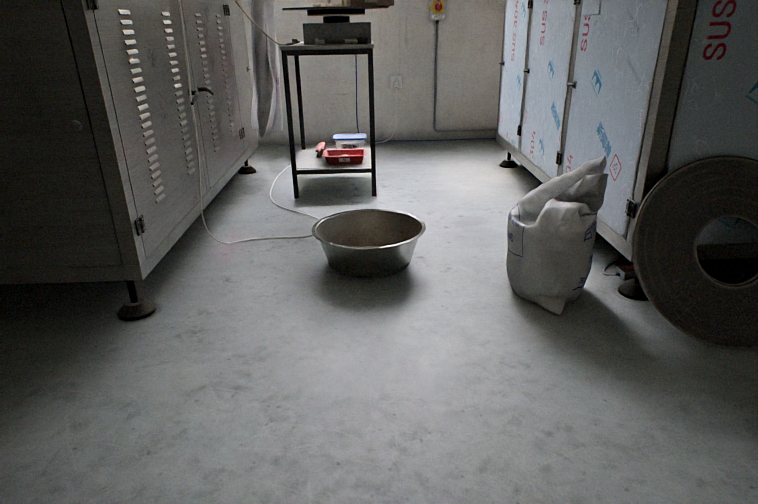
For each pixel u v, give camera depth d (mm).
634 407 1344
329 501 1099
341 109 4253
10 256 1673
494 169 3477
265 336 1678
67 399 1422
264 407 1369
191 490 1135
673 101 1574
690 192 1611
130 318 1785
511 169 3467
